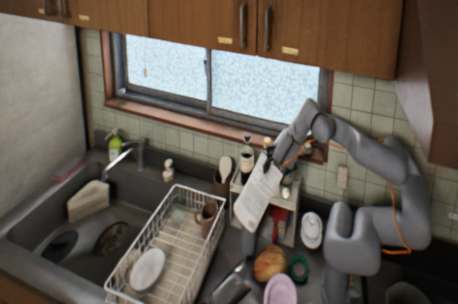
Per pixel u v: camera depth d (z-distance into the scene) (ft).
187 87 4.510
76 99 4.499
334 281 2.693
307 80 3.761
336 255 2.379
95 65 4.551
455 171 3.148
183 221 3.514
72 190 4.106
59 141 4.259
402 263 3.465
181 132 4.237
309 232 3.271
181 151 4.296
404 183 2.481
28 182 3.848
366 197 3.514
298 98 3.841
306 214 3.507
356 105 3.366
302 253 3.234
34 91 3.846
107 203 4.309
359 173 3.492
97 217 4.084
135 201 4.285
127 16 2.666
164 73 4.604
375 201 3.487
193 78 4.447
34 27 3.790
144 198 4.225
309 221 3.330
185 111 4.358
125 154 3.930
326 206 3.632
